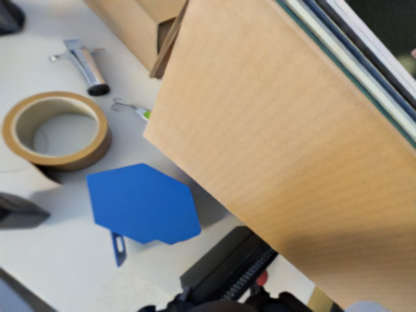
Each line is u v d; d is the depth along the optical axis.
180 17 0.141
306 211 0.164
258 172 0.162
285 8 0.115
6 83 0.305
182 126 0.167
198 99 0.143
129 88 0.374
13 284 0.578
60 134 0.313
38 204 0.281
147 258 0.312
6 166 0.279
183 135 0.173
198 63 0.127
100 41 0.377
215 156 0.172
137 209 0.242
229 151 0.161
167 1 0.305
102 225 0.225
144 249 0.314
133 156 0.344
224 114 0.142
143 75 0.391
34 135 0.300
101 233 0.299
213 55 0.119
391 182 0.118
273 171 0.154
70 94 0.293
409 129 0.129
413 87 0.149
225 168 0.176
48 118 0.311
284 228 0.191
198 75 0.132
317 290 1.172
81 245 0.286
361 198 0.134
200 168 0.191
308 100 0.111
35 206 0.266
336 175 0.131
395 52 0.321
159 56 0.188
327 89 0.103
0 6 0.258
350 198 0.138
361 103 0.101
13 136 0.255
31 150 0.277
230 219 0.379
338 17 0.135
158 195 0.255
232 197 0.197
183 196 0.266
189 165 0.196
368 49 0.139
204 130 0.159
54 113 0.311
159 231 0.244
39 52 0.333
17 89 0.308
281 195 0.166
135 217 0.239
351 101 0.102
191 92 0.142
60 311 0.261
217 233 0.362
